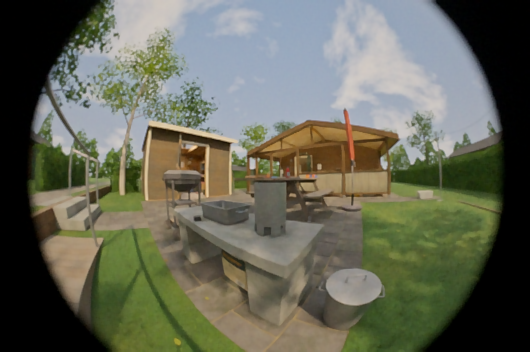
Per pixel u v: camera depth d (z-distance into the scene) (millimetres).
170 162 3994
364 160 5916
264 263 405
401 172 10191
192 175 1532
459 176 1656
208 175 5240
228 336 298
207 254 1017
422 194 2262
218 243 565
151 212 2191
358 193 4179
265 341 285
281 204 614
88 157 518
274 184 605
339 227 1743
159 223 1692
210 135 4985
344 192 4474
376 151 5519
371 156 5687
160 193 3650
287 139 6321
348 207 2635
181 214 878
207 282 704
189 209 1059
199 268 853
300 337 294
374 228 1439
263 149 6876
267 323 403
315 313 440
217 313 442
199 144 4920
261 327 375
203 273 798
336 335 254
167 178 1375
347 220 1996
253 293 475
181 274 721
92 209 974
